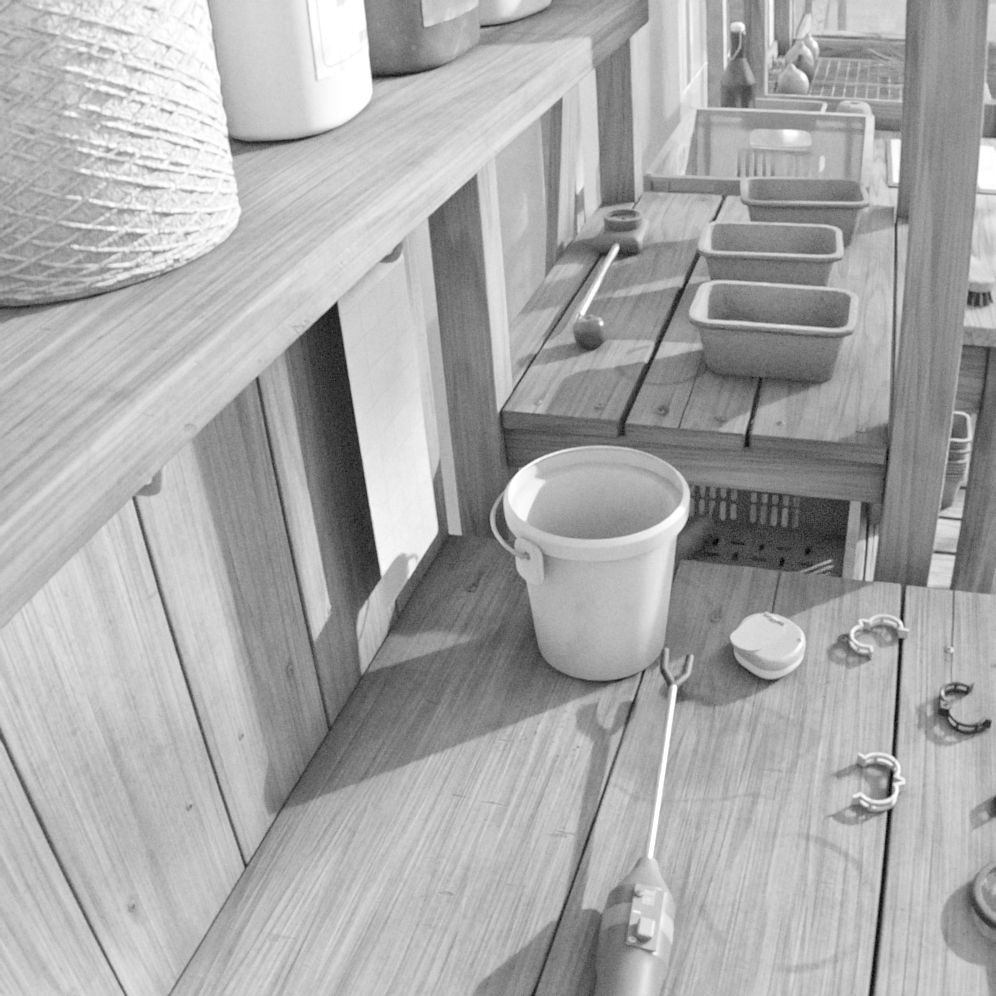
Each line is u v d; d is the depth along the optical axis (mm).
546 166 1678
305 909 657
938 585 1928
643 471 829
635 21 678
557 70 529
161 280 312
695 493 1514
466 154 426
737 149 1845
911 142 1256
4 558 209
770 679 800
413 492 823
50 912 502
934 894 626
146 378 257
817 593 878
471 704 803
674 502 795
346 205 355
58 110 279
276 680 711
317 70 420
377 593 853
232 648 655
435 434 936
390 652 858
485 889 663
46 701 494
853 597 870
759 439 895
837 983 583
